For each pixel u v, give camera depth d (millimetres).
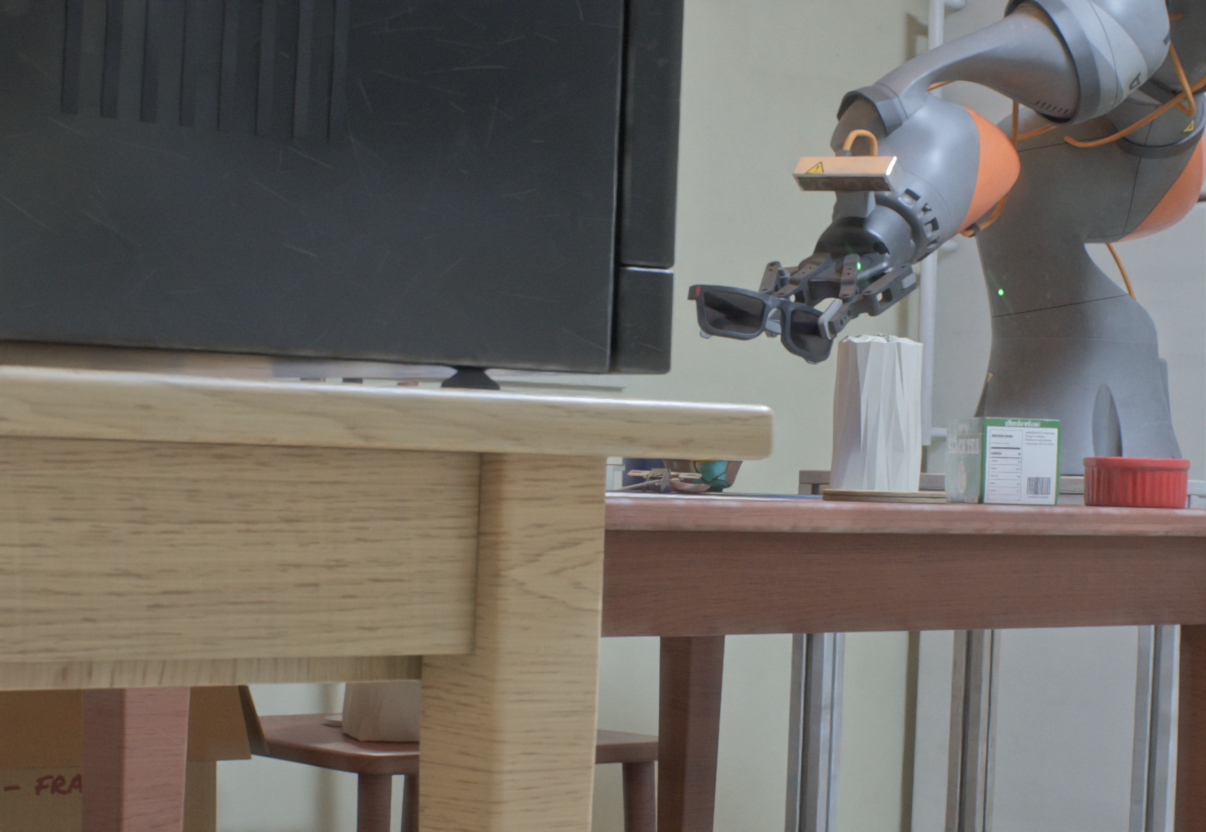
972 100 4146
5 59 984
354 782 3599
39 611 979
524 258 1133
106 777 1770
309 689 3554
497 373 1180
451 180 1110
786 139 4063
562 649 1109
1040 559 2317
